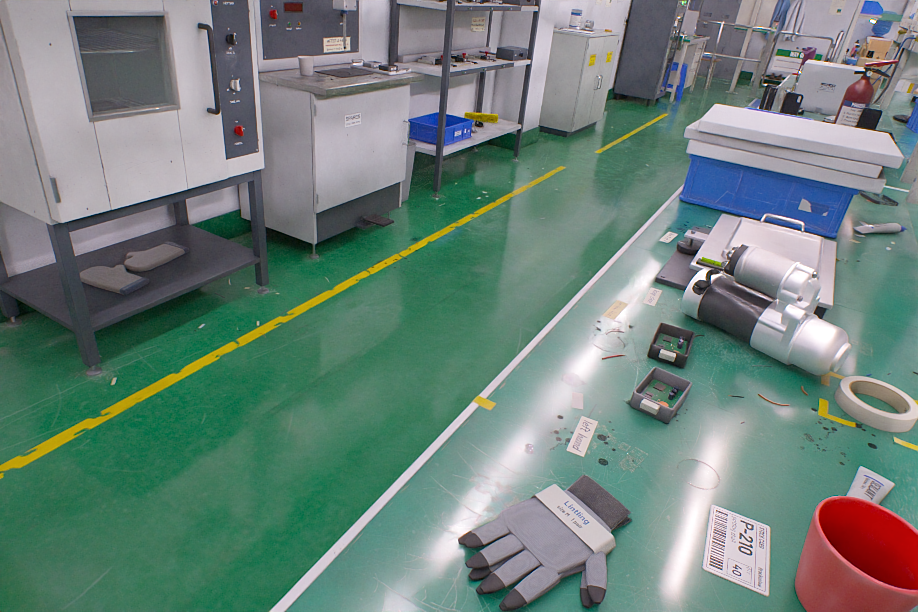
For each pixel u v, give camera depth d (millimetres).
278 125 2693
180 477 1681
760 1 8862
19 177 1722
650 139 6033
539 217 3772
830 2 10267
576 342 991
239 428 1873
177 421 1874
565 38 5400
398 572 586
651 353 963
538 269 3099
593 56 5534
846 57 7624
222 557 1474
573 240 3491
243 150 2246
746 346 1032
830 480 759
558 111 5691
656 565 622
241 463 1747
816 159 1489
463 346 2400
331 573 579
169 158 1934
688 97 8709
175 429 1843
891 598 515
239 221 3084
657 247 1391
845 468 781
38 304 2053
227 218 3010
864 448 821
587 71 5527
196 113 1966
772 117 1708
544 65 5114
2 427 1783
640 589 595
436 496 675
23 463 1670
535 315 2675
